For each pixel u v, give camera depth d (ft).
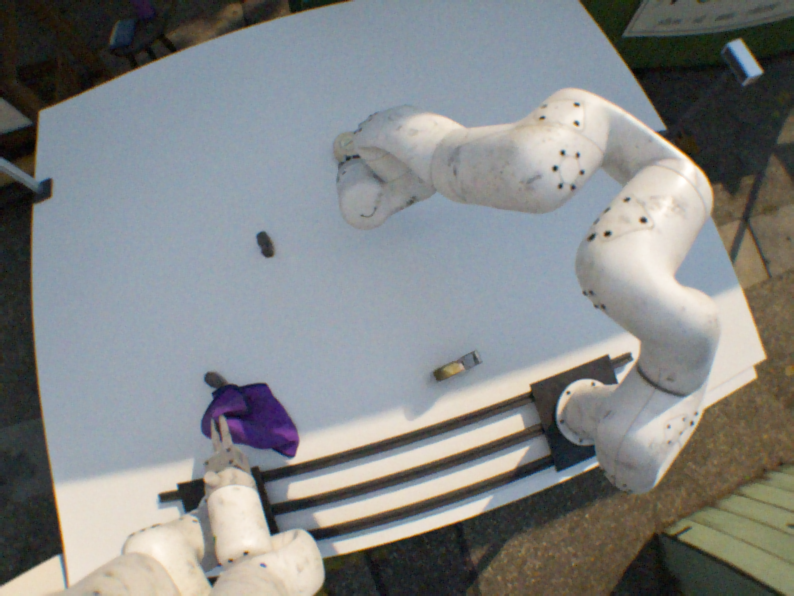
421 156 1.511
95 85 5.409
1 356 5.048
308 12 3.350
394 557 4.615
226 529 1.481
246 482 1.746
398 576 4.553
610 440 1.298
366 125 1.745
